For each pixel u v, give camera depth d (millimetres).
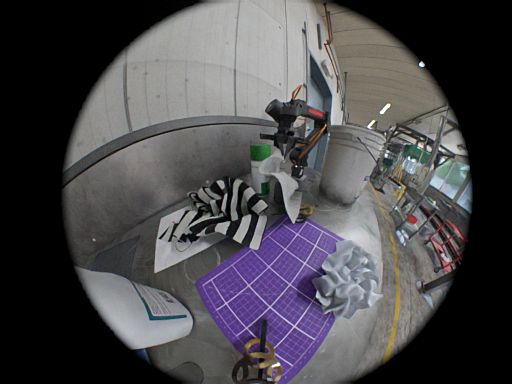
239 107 313
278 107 221
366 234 178
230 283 116
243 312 78
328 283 82
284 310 82
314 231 208
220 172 407
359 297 52
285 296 101
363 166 201
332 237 188
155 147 169
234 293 102
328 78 670
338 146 236
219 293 98
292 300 94
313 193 357
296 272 134
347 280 83
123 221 121
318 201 313
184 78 111
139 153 132
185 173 290
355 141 174
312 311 74
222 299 91
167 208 262
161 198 242
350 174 237
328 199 323
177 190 286
